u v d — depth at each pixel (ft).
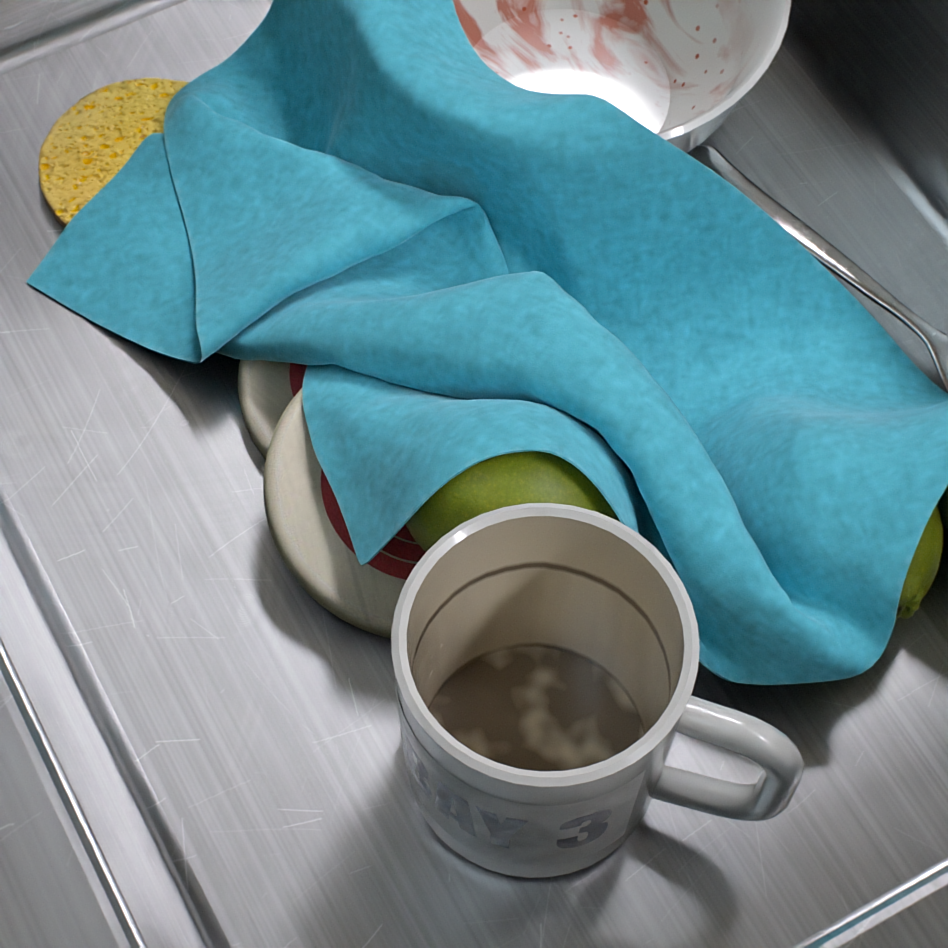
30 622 1.751
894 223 2.244
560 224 2.094
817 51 2.344
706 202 2.083
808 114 2.320
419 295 1.973
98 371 2.141
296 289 2.086
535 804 1.635
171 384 2.134
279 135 2.294
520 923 1.847
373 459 1.903
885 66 2.230
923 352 2.159
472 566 1.759
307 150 2.188
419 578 1.676
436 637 1.819
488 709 1.931
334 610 1.950
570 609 1.870
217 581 2.019
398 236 2.108
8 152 2.287
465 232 2.167
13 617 1.592
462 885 1.865
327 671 1.971
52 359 2.149
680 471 1.842
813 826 1.895
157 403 2.122
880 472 1.850
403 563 1.968
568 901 1.858
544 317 1.892
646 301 2.153
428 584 1.702
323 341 1.994
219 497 2.066
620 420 1.842
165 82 2.313
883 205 2.256
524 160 2.037
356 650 1.982
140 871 1.532
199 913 1.844
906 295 2.196
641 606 1.765
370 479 1.898
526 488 1.805
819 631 1.837
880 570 1.830
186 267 2.180
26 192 2.259
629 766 1.602
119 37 2.372
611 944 1.838
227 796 1.906
